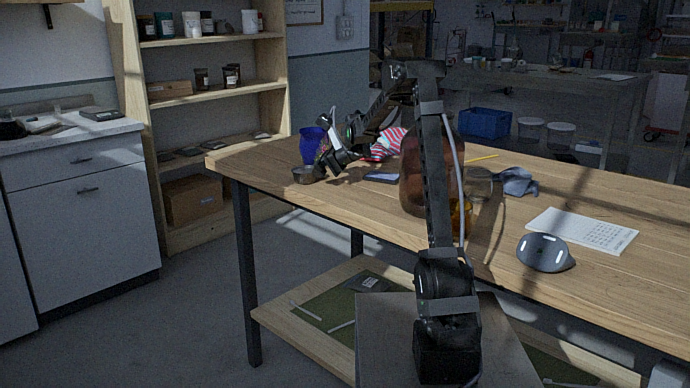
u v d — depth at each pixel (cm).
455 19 1137.1
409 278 220.1
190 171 332.9
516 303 251.3
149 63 294.9
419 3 705.2
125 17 253.7
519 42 1048.3
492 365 86.8
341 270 227.2
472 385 80.8
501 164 166.5
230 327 235.8
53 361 215.1
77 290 239.5
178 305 253.2
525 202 135.8
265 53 337.2
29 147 207.3
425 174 84.8
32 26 250.0
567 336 226.6
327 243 315.0
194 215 310.6
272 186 153.1
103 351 220.8
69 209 227.3
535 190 138.6
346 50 410.1
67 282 235.1
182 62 309.4
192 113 323.1
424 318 83.4
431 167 84.0
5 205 214.6
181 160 294.5
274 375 205.5
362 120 127.1
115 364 212.8
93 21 269.3
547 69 410.0
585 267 103.2
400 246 130.9
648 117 619.5
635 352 216.0
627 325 87.6
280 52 326.0
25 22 247.5
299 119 392.5
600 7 922.7
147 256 261.5
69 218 228.3
